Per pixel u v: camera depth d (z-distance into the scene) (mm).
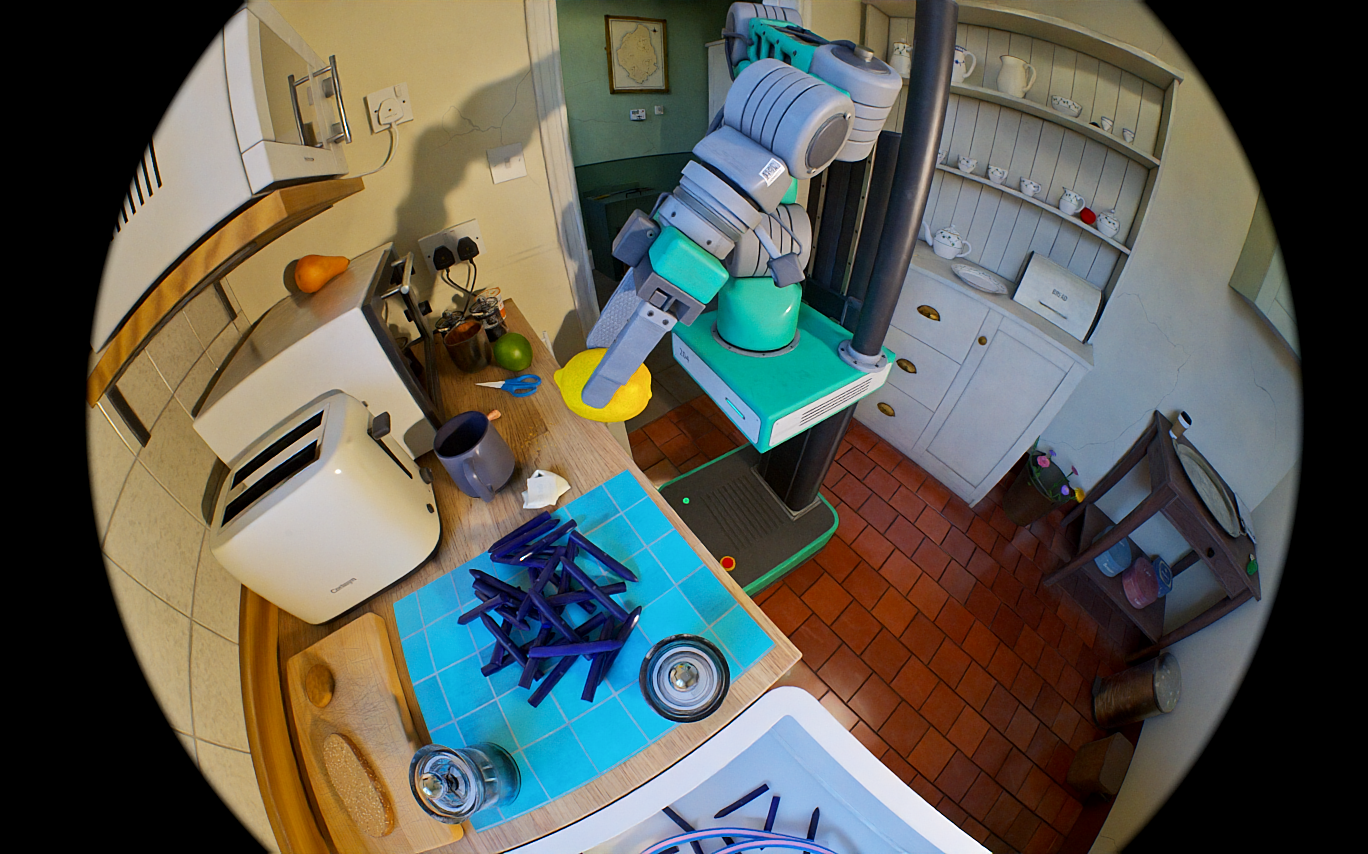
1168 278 503
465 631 291
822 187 530
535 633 299
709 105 2804
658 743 232
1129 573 704
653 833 281
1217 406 405
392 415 381
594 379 268
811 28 768
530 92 560
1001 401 1041
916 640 972
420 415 412
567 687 264
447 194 594
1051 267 833
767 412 467
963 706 767
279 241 374
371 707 195
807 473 941
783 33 225
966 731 700
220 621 139
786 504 1104
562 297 947
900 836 192
